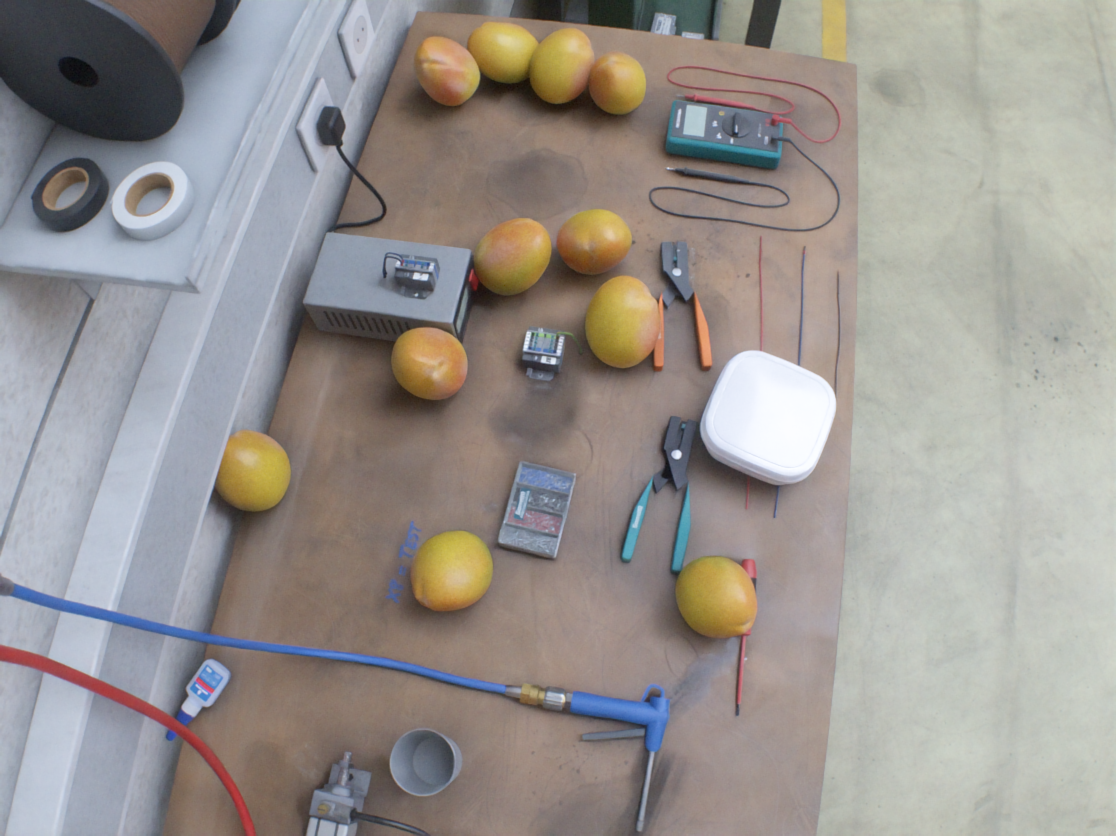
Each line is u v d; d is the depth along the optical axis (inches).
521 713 36.95
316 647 38.18
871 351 82.24
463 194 47.40
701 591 35.06
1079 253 86.40
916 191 89.53
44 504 26.15
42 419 25.80
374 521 40.40
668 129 47.38
